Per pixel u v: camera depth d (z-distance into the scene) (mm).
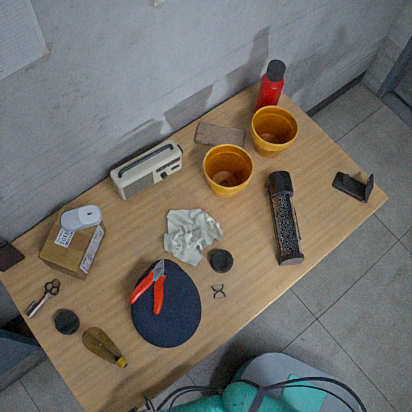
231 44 1192
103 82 957
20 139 910
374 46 2076
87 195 1253
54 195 1186
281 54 1454
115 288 1145
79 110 976
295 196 1284
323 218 1259
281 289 1166
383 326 1837
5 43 688
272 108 1266
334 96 2287
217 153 1219
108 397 1027
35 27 705
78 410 1636
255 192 1283
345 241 1999
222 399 840
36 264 1159
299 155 1344
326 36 1583
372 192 1303
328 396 1433
